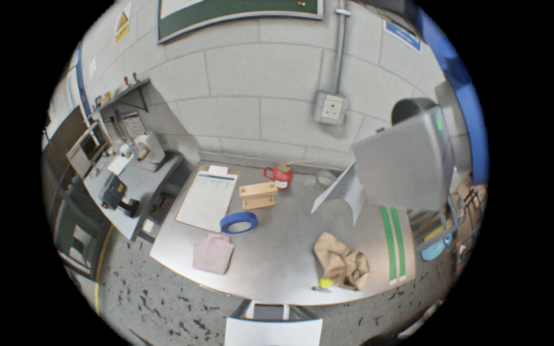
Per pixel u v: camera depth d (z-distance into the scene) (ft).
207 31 0.959
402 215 1.500
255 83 1.419
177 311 1.965
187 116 1.892
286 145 1.988
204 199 1.831
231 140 2.106
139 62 1.154
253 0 0.644
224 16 0.791
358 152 0.193
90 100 1.585
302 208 1.765
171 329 1.306
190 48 1.115
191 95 1.620
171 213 1.646
